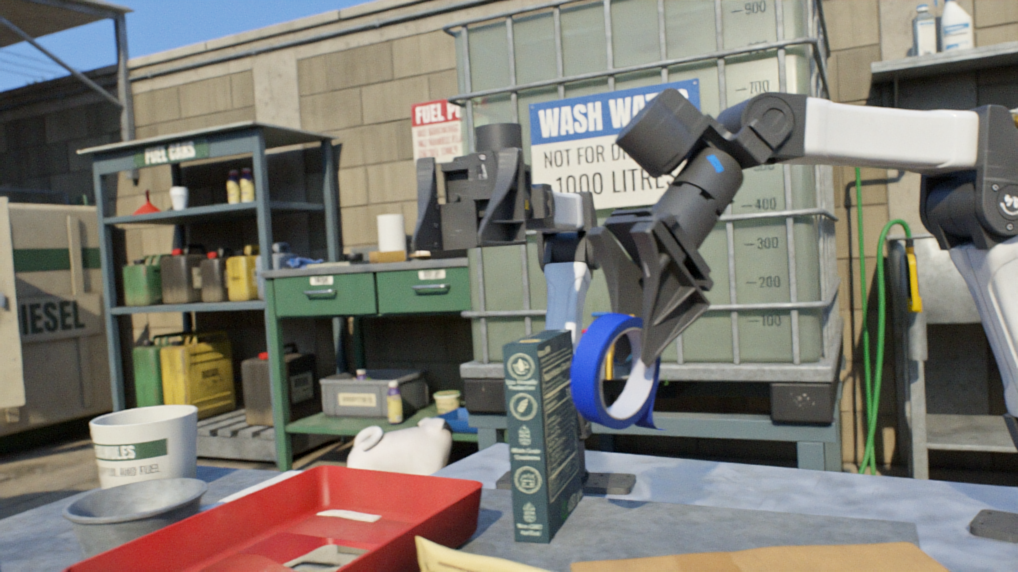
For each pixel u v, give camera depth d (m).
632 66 1.938
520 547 0.715
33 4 4.198
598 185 1.988
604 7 1.970
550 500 0.729
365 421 3.274
